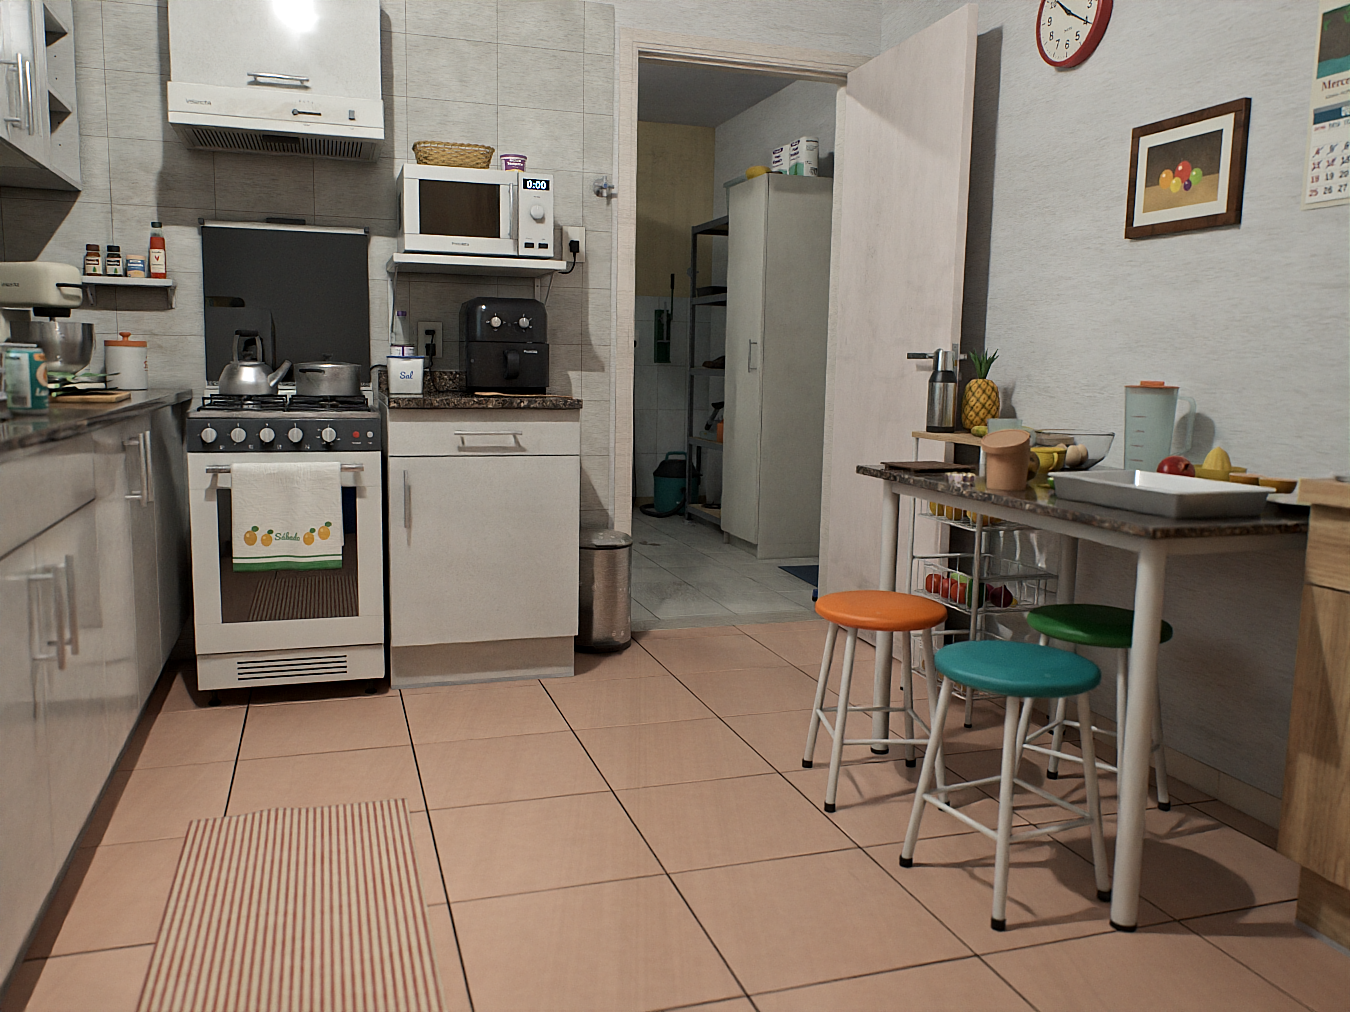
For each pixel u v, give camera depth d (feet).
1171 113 8.767
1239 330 8.167
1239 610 8.227
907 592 10.979
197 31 9.984
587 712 10.229
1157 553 6.121
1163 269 8.889
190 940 6.081
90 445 6.933
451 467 10.492
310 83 10.337
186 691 10.631
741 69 13.086
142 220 11.018
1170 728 8.932
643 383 24.109
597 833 7.629
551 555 10.920
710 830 7.713
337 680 10.389
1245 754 8.205
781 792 8.419
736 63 12.826
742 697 10.776
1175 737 8.882
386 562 11.089
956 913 6.614
